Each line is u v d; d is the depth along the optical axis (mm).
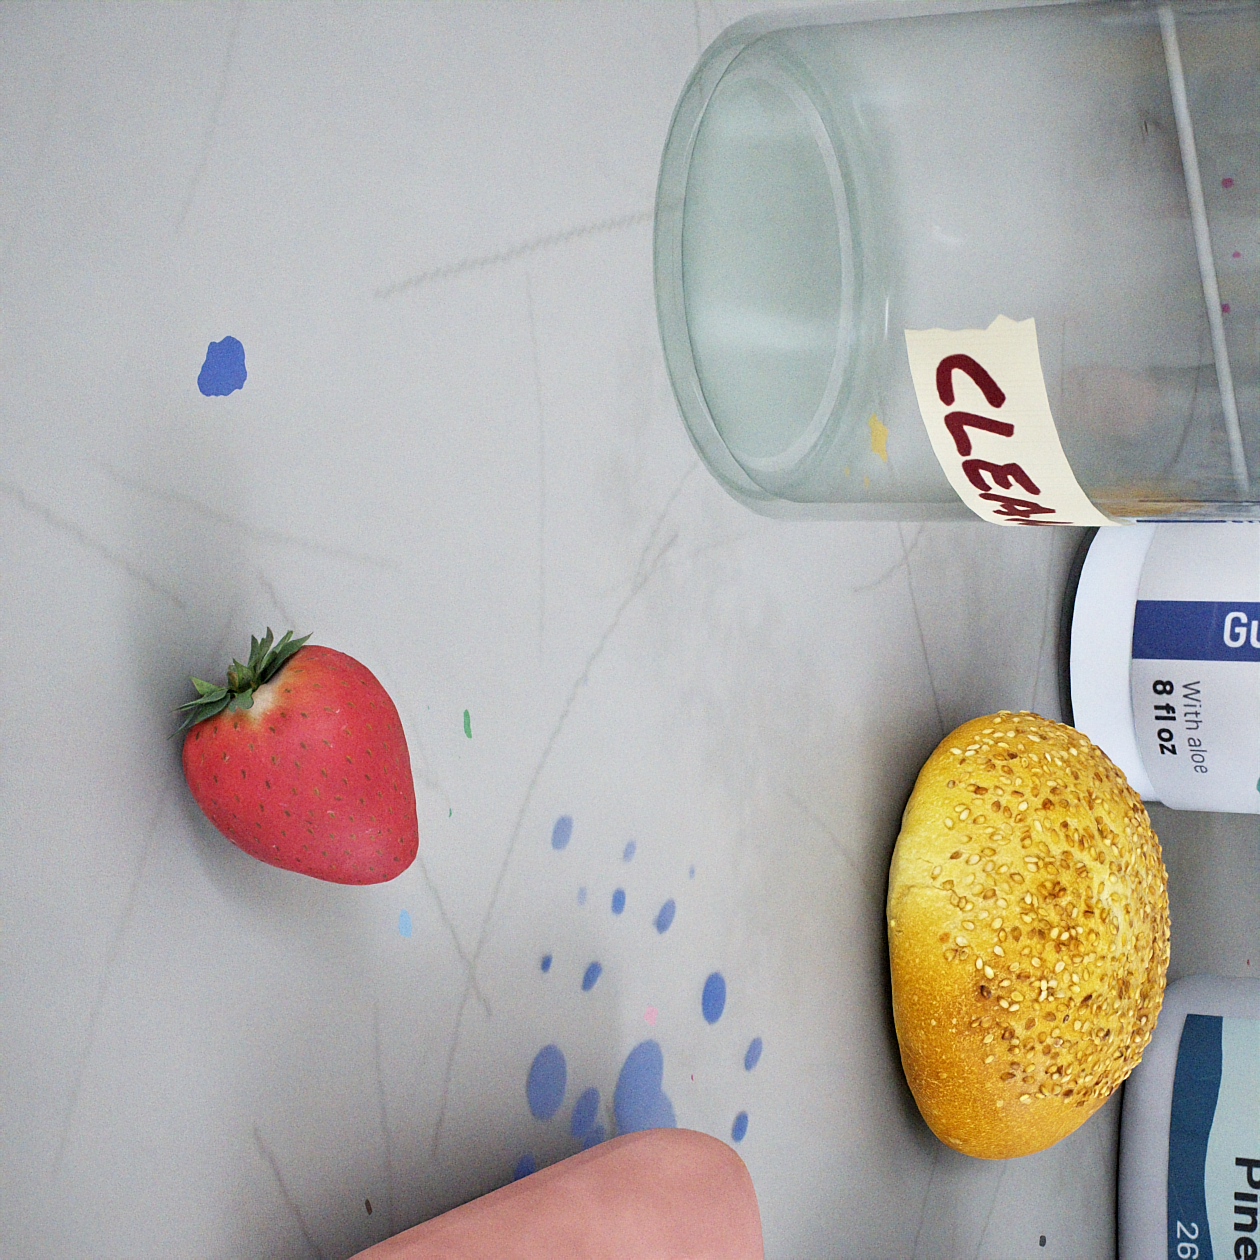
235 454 340
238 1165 344
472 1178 388
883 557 495
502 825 393
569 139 404
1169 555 559
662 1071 433
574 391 406
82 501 317
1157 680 553
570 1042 409
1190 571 555
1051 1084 493
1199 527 563
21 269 308
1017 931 482
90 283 318
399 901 372
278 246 347
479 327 385
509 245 391
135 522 325
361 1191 366
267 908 348
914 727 508
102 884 322
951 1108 494
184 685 333
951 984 484
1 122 305
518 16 392
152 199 326
